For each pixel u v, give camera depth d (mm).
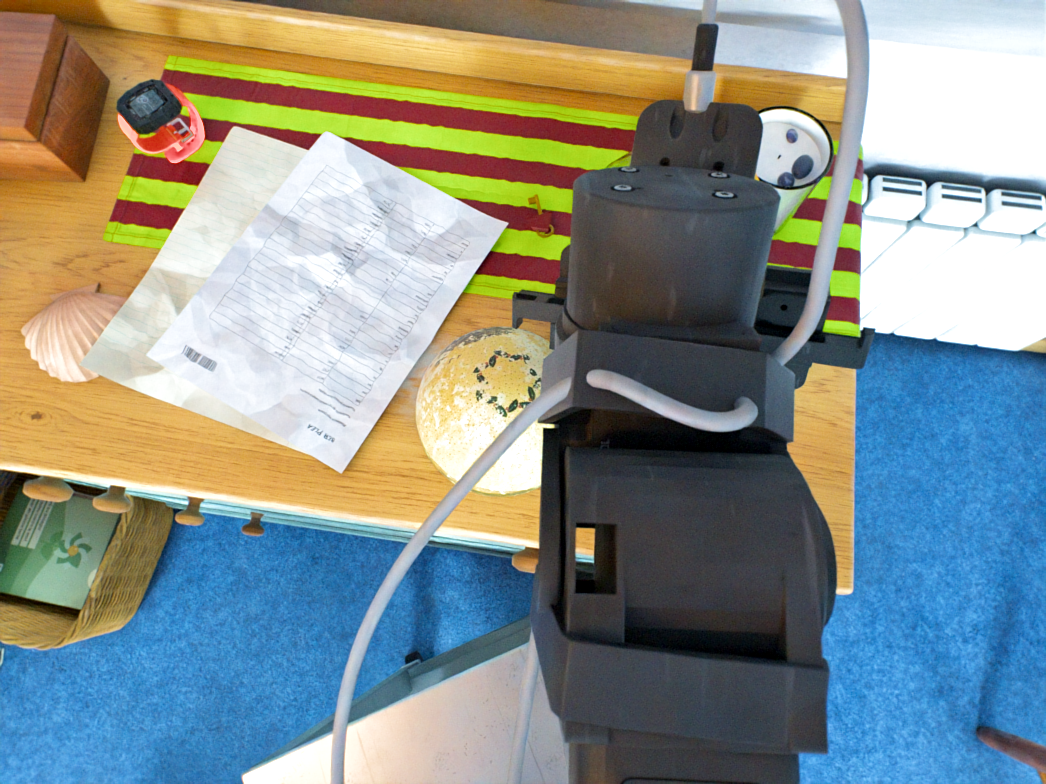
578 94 679
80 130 638
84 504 1387
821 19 623
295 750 568
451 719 574
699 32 237
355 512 561
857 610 1362
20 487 1396
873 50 816
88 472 569
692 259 180
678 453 178
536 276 621
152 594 1364
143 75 681
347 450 570
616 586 153
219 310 610
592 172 214
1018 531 1408
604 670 144
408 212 638
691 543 154
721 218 176
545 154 656
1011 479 1438
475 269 613
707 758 149
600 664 144
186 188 645
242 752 1285
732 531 156
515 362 438
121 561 1240
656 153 253
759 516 158
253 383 591
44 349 580
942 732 1301
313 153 655
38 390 589
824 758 1287
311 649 1336
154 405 586
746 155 244
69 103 623
